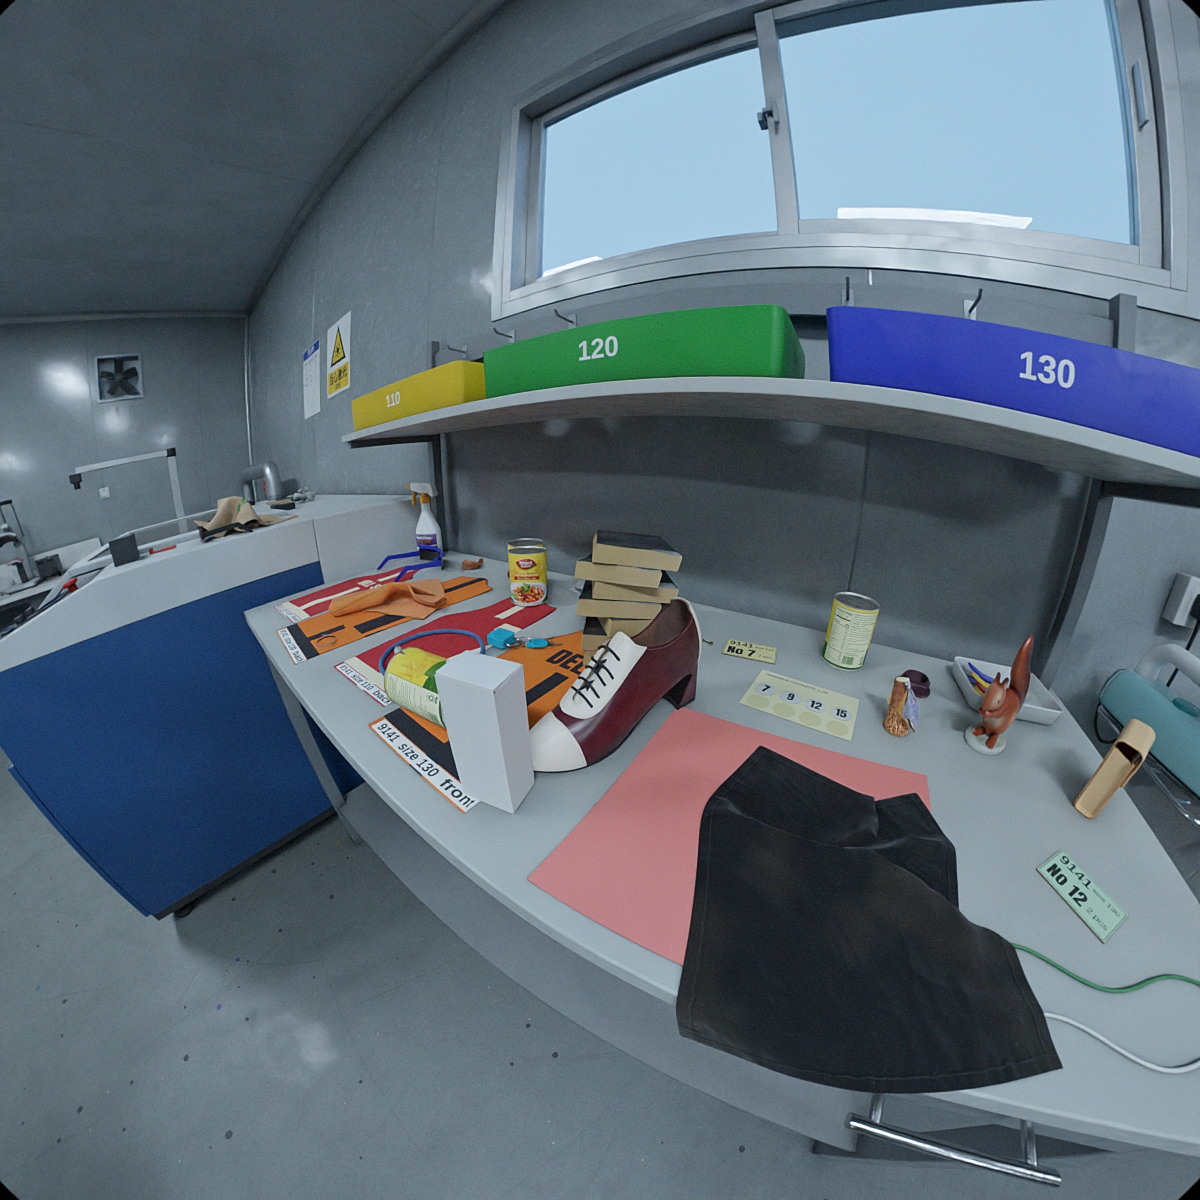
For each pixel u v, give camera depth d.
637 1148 0.324
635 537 0.620
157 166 0.541
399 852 0.850
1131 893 0.110
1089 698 0.379
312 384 1.575
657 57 0.408
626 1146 0.328
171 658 0.597
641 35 0.364
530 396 0.498
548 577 0.933
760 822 0.275
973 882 0.188
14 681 0.280
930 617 0.554
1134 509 0.279
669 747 0.399
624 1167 0.290
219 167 0.720
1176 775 0.161
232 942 0.573
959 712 0.399
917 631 0.574
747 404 0.434
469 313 0.899
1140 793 0.308
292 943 0.640
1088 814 0.192
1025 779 0.266
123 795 0.473
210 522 0.720
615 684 0.373
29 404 0.968
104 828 0.418
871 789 0.311
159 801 0.552
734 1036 0.142
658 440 0.751
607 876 0.256
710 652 0.596
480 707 0.274
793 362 0.393
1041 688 0.376
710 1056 0.414
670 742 0.406
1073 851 0.170
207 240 1.144
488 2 0.408
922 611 0.560
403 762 0.362
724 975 0.174
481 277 0.839
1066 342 0.164
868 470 0.553
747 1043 0.137
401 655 0.426
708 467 0.714
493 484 1.034
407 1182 0.223
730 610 0.779
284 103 0.571
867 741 0.379
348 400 1.384
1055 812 0.214
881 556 0.582
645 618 0.532
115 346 1.387
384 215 0.963
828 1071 0.107
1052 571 0.397
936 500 0.498
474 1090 0.419
